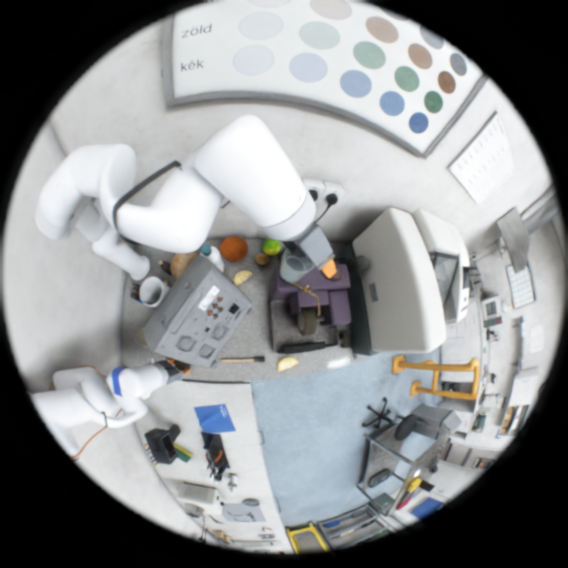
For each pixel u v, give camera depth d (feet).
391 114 0.650
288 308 2.114
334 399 4.283
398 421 4.053
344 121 0.835
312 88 0.572
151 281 1.358
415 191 1.483
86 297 0.906
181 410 1.339
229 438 1.321
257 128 0.293
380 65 0.276
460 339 4.442
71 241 0.646
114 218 0.293
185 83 0.382
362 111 0.697
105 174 0.255
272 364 1.857
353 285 2.171
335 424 3.896
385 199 1.704
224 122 0.799
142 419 1.052
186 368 1.600
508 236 1.169
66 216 0.231
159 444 0.646
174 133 0.752
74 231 0.673
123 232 0.361
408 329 1.193
